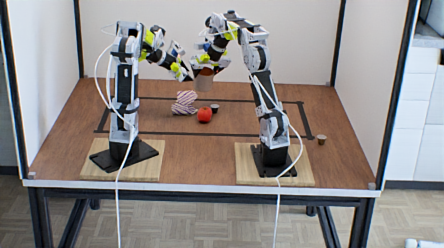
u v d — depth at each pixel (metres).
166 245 2.709
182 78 2.181
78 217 2.508
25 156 1.850
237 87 2.626
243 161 2.004
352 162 2.056
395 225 2.910
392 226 2.901
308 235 2.813
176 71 2.193
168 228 2.825
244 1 2.513
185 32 2.578
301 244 2.750
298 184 1.903
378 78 1.971
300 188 1.896
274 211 2.983
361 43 2.211
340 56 2.565
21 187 3.101
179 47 2.208
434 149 3.021
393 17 1.829
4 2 1.623
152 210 2.954
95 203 2.923
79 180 1.892
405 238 2.818
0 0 1.623
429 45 2.726
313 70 2.656
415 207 3.058
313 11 2.531
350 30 2.395
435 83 2.853
